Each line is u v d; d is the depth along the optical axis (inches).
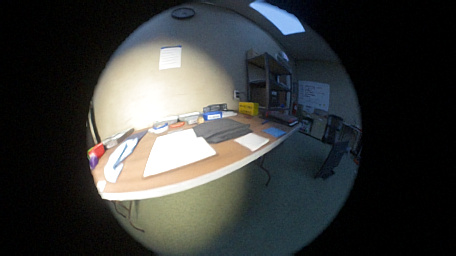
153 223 11.61
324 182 19.34
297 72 67.66
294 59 59.37
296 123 19.00
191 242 9.93
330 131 49.39
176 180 5.72
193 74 26.13
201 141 11.90
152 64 16.10
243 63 33.86
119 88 11.27
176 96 26.34
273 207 20.74
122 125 16.74
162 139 12.87
